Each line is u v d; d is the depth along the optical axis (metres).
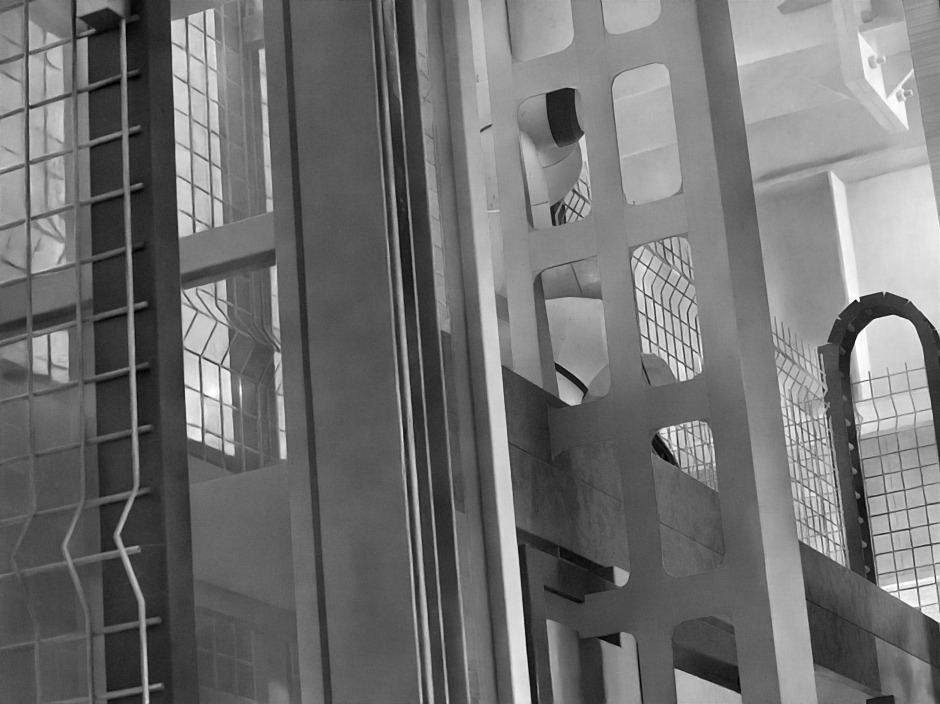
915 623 4.080
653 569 2.669
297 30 2.123
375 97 2.065
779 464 2.735
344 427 1.990
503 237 2.871
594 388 3.690
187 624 1.782
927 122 4.376
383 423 1.974
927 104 4.385
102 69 1.929
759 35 10.604
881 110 10.297
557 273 3.707
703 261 2.742
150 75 1.910
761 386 2.737
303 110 2.096
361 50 2.085
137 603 1.776
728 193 2.785
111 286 1.865
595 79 2.871
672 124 10.807
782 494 2.721
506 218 2.876
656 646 2.643
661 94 10.495
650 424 2.718
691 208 2.767
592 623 2.685
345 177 2.057
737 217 2.796
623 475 2.716
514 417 2.690
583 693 2.664
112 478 1.816
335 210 2.052
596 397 3.689
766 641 2.586
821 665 3.537
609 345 2.768
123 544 1.795
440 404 2.055
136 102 1.904
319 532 1.973
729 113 2.861
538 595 2.582
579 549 2.779
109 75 1.924
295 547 1.981
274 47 2.129
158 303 1.846
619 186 2.818
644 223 2.790
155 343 1.832
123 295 1.858
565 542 2.745
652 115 10.698
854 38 10.043
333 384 2.006
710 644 3.043
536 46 11.117
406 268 2.056
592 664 2.705
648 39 2.853
